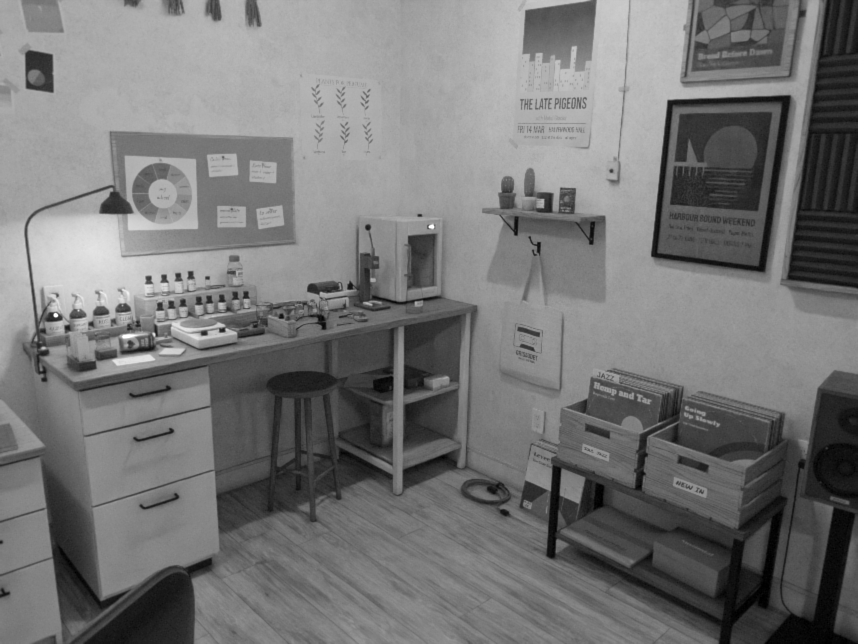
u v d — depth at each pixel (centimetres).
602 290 295.3
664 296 274.8
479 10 320.9
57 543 288.4
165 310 288.3
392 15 355.6
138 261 290.7
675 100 257.0
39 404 268.1
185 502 259.4
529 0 300.0
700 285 263.2
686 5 251.0
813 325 236.1
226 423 334.2
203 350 259.1
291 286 344.8
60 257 269.7
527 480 326.9
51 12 251.9
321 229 350.6
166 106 286.5
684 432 256.2
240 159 312.1
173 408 249.0
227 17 297.0
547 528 311.9
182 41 285.9
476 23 323.4
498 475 356.3
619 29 271.5
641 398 263.8
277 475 358.1
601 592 266.5
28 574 217.5
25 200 257.8
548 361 318.4
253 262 327.8
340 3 333.5
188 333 264.2
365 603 257.2
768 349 248.3
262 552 288.8
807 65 225.4
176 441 252.2
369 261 331.1
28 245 241.7
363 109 353.9
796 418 244.8
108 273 283.2
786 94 231.2
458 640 238.5
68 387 234.1
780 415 240.1
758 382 252.7
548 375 320.0
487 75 323.3
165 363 242.3
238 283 311.2
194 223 302.9
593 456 264.5
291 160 330.0
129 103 276.4
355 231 365.6
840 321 229.8
